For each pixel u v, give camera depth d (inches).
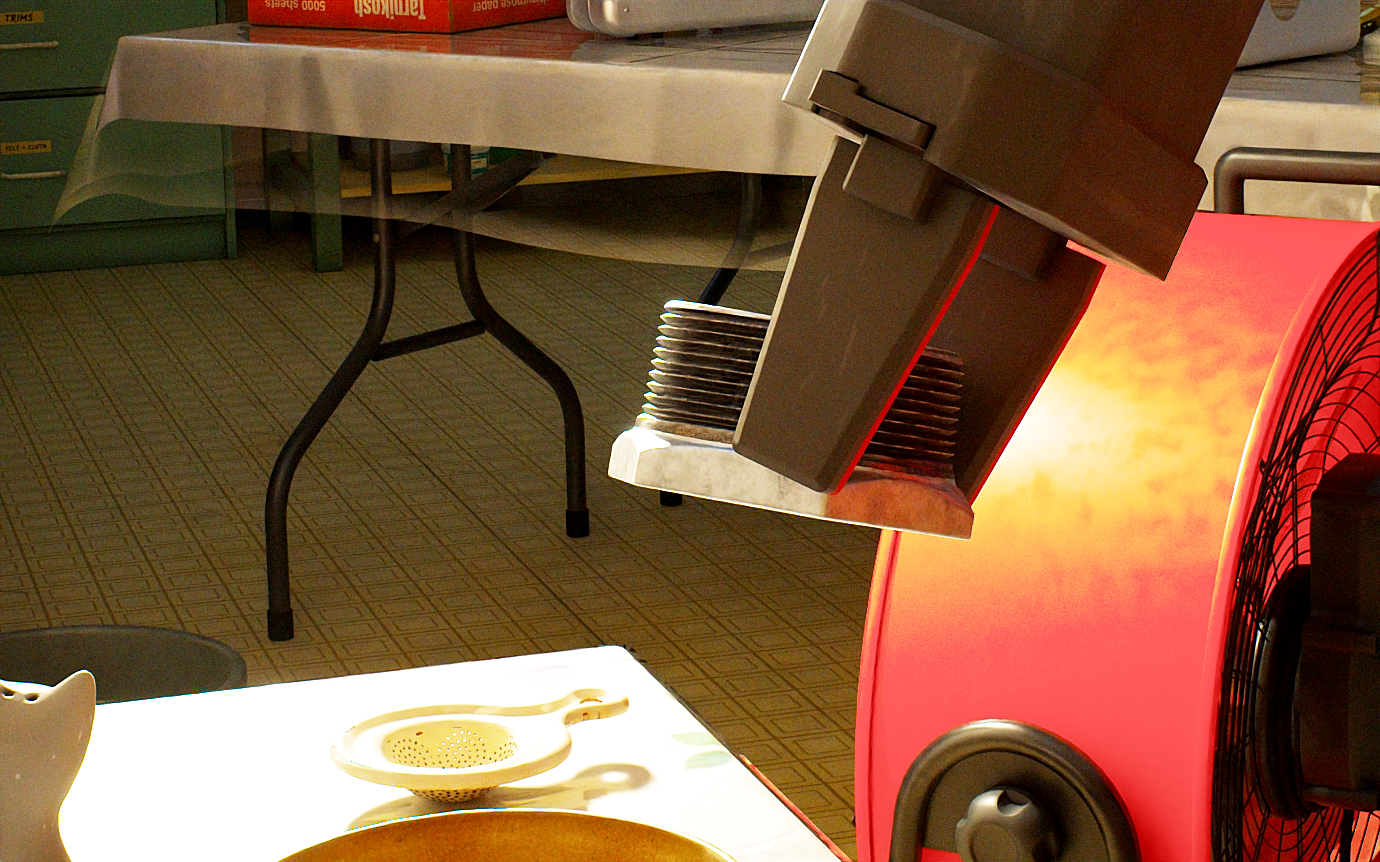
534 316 228.46
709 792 39.95
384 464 183.22
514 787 40.33
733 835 38.37
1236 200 91.50
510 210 279.48
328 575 159.21
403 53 133.75
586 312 229.50
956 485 24.34
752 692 138.04
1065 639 72.67
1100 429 74.67
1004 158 21.18
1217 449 73.03
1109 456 74.11
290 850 38.24
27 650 108.49
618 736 42.27
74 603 155.17
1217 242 79.79
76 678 31.11
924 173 21.48
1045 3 21.69
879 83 21.33
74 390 206.45
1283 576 81.64
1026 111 21.19
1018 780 72.05
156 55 143.00
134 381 208.88
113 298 240.33
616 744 41.94
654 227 267.81
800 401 21.82
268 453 186.80
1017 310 24.42
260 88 139.07
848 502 22.11
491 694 44.28
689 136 124.66
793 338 21.92
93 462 185.60
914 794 73.01
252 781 40.82
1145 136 22.65
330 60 136.29
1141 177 22.94
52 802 31.25
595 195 282.28
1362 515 78.58
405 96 133.79
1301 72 117.42
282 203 270.39
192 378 209.38
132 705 44.18
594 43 135.51
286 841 38.56
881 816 74.85
